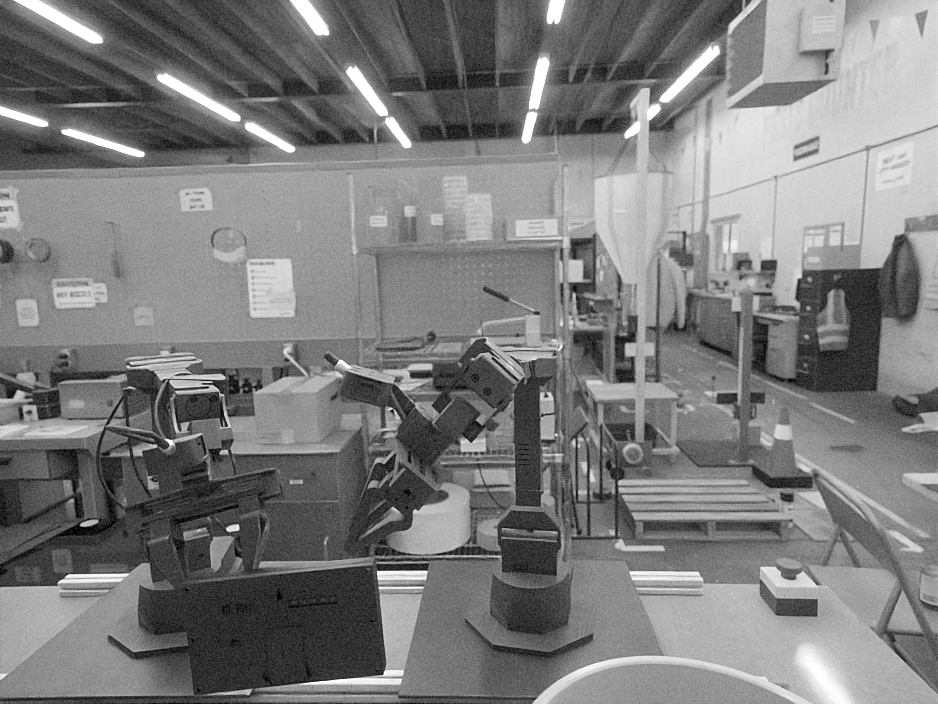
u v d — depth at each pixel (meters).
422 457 0.598
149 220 2.966
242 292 2.995
